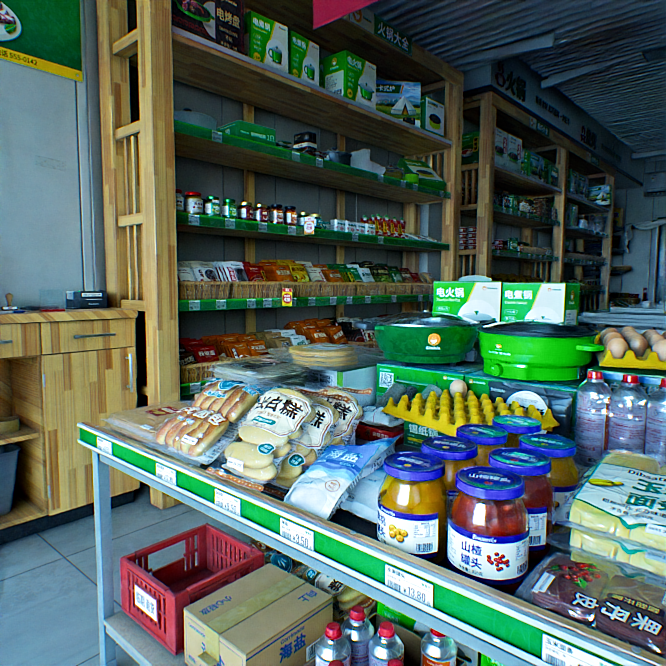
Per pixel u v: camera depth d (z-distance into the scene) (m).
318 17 2.723
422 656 1.001
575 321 1.661
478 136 4.692
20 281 2.301
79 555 1.956
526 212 5.349
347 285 3.263
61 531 2.143
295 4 3.021
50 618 1.589
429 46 4.081
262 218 2.739
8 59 2.206
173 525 2.201
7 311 2.108
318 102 3.070
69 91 2.400
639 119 6.443
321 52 3.597
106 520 1.325
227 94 2.947
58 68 2.353
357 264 3.761
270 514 0.828
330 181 3.469
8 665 1.393
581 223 6.769
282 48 2.769
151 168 2.220
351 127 3.560
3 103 2.208
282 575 1.309
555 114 5.636
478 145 4.698
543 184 5.553
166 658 1.199
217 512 0.975
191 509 2.357
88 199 2.496
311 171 3.161
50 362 2.065
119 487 2.315
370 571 0.697
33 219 2.323
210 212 2.515
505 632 0.574
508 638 0.572
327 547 0.748
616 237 8.539
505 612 0.565
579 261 6.624
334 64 3.179
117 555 1.957
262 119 3.251
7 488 2.060
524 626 0.559
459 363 1.555
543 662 0.541
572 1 3.467
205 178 2.972
